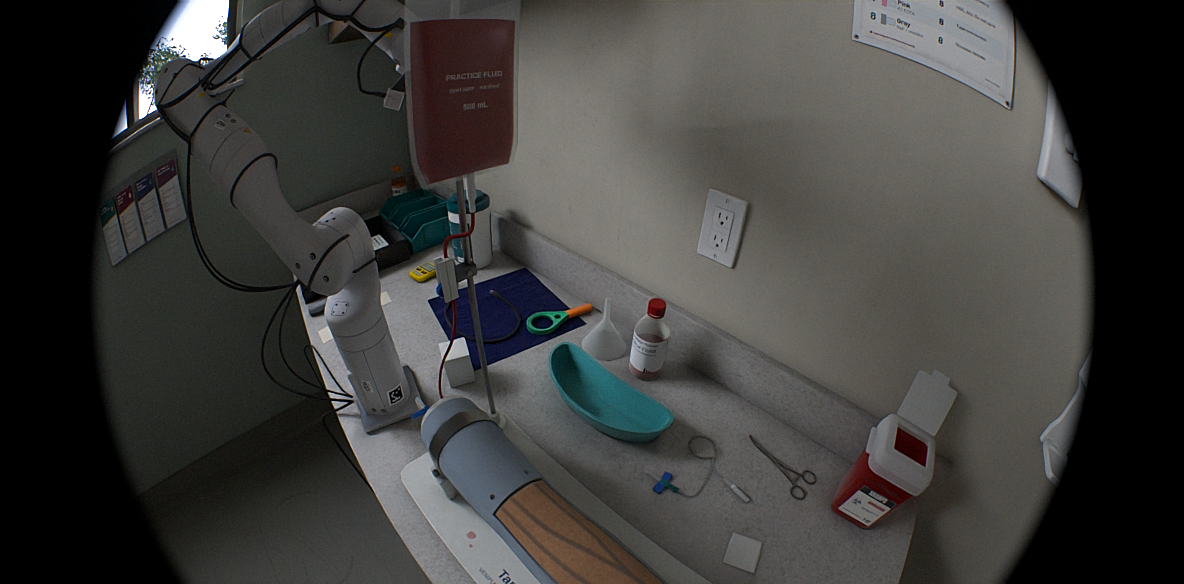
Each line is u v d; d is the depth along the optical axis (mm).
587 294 844
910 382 408
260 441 1152
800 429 565
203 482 872
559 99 703
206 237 770
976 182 259
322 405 1402
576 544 305
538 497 348
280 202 330
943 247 324
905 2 226
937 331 359
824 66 356
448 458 380
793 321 537
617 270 779
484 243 930
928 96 269
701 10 433
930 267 347
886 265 397
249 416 1088
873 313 432
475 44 250
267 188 318
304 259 357
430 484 446
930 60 243
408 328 744
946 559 360
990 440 298
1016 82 153
